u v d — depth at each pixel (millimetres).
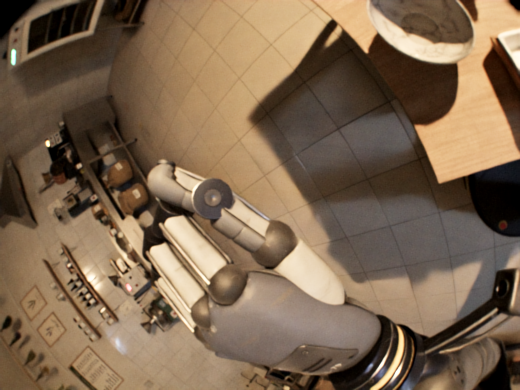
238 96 1209
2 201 1017
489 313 75
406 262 1276
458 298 1136
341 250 1556
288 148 1288
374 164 1045
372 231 1309
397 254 1289
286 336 86
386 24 134
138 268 2212
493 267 851
